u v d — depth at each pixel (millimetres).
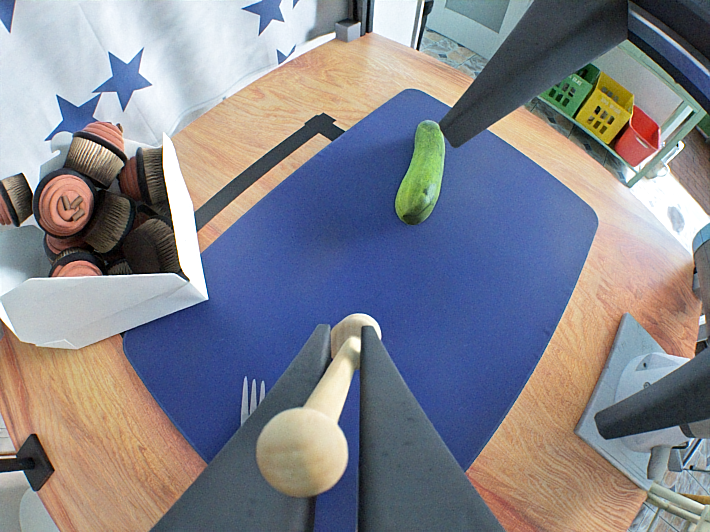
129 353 288
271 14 406
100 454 239
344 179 382
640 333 290
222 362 290
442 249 344
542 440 257
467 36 1858
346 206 365
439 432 264
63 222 190
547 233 355
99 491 220
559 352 297
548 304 316
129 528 206
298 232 351
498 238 351
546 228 358
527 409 273
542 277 330
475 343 300
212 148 412
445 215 362
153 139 403
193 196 377
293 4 436
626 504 208
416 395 280
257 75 744
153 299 253
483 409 272
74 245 236
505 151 411
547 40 71
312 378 70
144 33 294
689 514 442
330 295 321
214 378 283
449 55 1894
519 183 387
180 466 246
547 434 260
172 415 264
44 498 198
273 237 348
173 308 294
